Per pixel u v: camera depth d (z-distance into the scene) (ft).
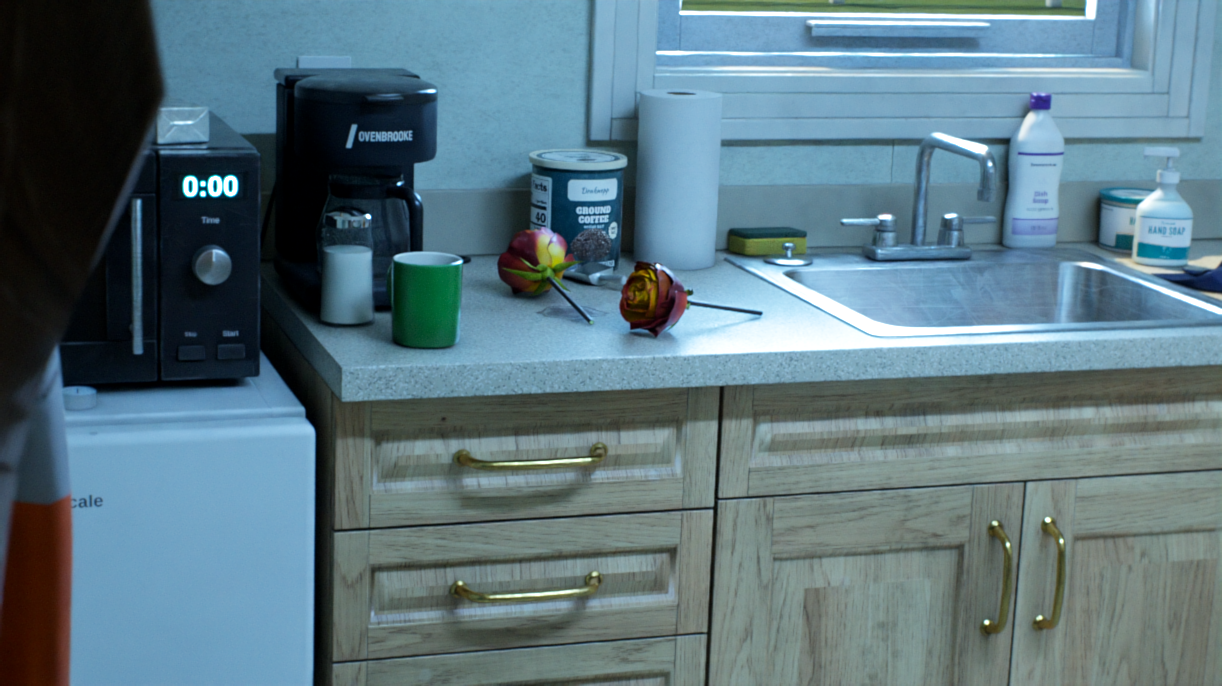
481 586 8.269
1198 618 9.326
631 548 8.428
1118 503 9.068
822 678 8.819
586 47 9.922
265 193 9.559
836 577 8.744
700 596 8.561
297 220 9.007
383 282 8.669
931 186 10.548
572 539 8.339
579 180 9.476
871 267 9.987
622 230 10.108
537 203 9.591
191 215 7.993
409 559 8.152
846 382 8.553
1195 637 9.343
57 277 1.074
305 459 7.820
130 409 7.874
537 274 8.935
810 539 8.657
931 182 10.609
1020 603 9.027
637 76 9.997
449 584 8.228
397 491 8.080
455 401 8.070
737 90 10.162
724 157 10.248
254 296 8.132
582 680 8.510
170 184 7.945
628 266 9.803
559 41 9.876
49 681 2.170
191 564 7.776
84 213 1.050
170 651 7.823
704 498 8.473
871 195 10.460
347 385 7.790
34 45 1.006
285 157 8.950
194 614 7.820
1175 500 9.152
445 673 8.299
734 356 8.233
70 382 7.992
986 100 10.556
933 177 10.607
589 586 8.273
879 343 8.481
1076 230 10.849
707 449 8.430
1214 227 11.092
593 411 8.249
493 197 9.881
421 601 8.218
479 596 8.137
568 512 8.309
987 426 8.797
